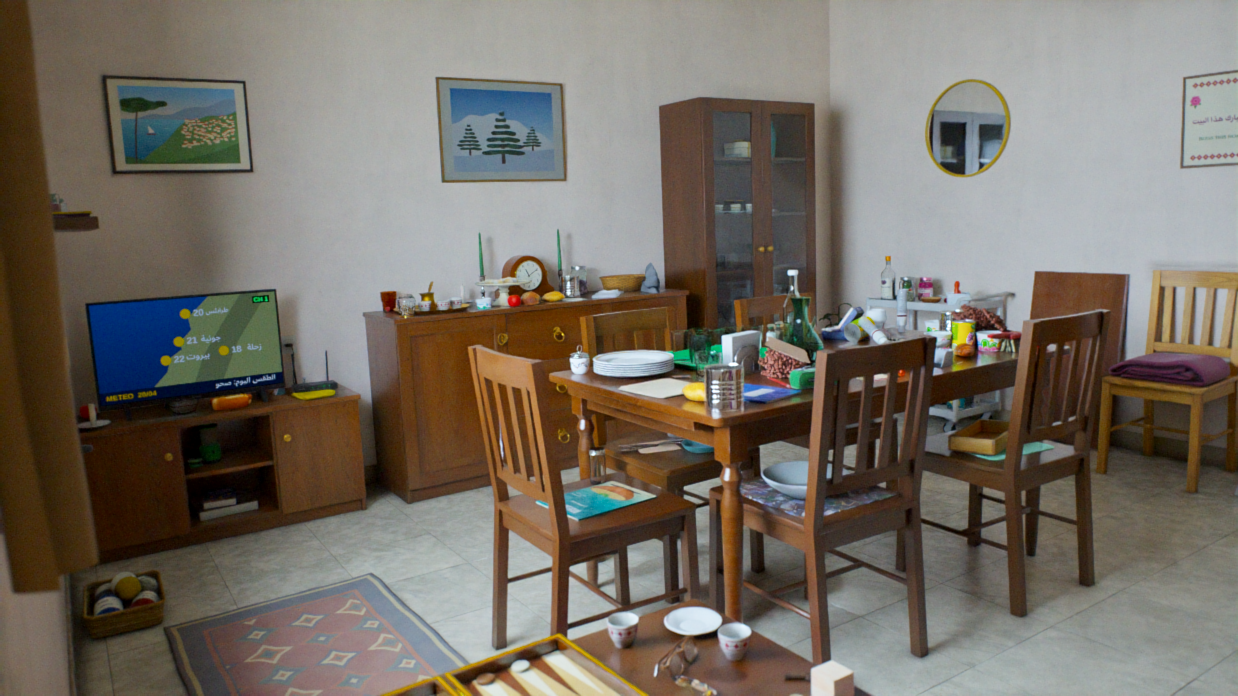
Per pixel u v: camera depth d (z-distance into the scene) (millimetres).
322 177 4098
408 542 3531
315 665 2541
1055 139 4572
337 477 3853
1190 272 4057
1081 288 4510
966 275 5119
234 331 3723
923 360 2326
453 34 4376
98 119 3580
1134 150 4243
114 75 3595
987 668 2385
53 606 2106
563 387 4383
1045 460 2741
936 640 2554
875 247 5663
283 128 3981
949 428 4806
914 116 5296
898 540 3050
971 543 3254
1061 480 3970
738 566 2323
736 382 2234
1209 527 3321
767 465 4409
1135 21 4167
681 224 5022
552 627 2288
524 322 4227
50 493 862
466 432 4119
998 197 4889
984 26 4837
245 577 3229
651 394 2481
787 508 2394
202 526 3584
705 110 4765
